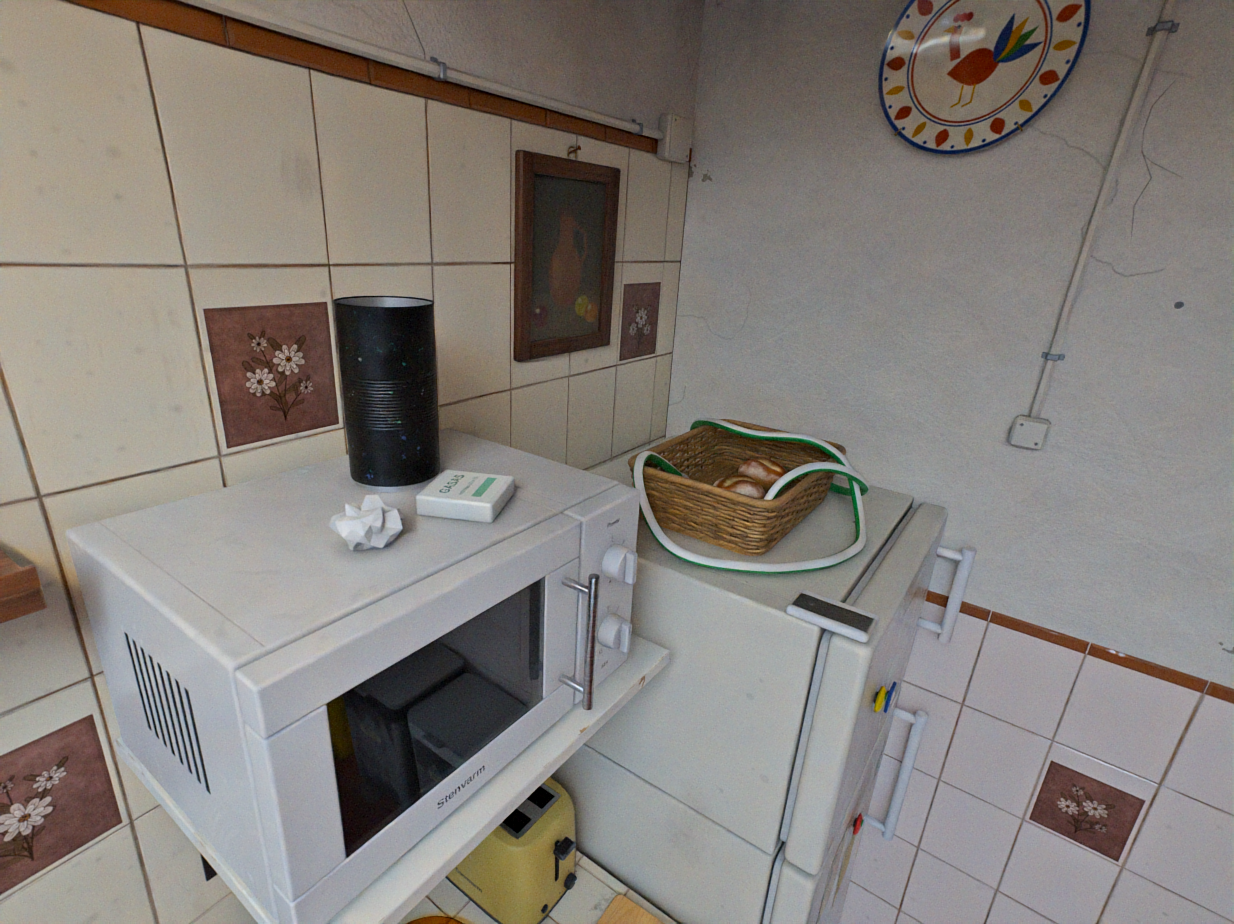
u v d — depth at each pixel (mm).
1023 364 1075
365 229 771
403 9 742
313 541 577
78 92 536
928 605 1275
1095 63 934
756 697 858
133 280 595
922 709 1338
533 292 1029
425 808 566
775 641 818
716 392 1426
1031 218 1019
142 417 628
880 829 1383
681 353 1452
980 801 1318
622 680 815
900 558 970
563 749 701
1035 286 1038
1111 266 978
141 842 738
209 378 670
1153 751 1117
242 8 598
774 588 859
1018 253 1040
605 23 1018
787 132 1197
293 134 677
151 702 552
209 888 825
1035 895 1305
